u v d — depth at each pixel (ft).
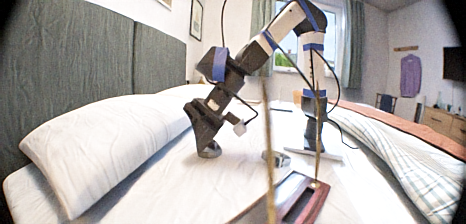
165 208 0.698
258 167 1.160
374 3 4.862
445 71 1.826
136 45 2.462
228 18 6.879
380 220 0.492
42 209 0.361
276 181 0.987
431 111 2.514
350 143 1.586
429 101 3.110
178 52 4.290
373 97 6.680
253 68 1.096
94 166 0.541
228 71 1.142
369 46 5.983
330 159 1.249
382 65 6.068
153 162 1.117
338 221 0.587
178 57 4.332
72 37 1.103
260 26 6.205
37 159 0.474
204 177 1.004
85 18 1.209
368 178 0.888
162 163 1.120
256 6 5.970
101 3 1.536
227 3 6.659
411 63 3.962
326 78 6.960
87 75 1.490
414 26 3.222
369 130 1.167
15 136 0.514
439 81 2.379
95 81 1.654
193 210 0.714
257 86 7.601
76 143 0.572
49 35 0.774
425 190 0.362
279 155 1.128
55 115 1.050
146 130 1.005
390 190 0.687
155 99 1.510
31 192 0.398
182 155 1.273
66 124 0.691
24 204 0.290
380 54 5.927
